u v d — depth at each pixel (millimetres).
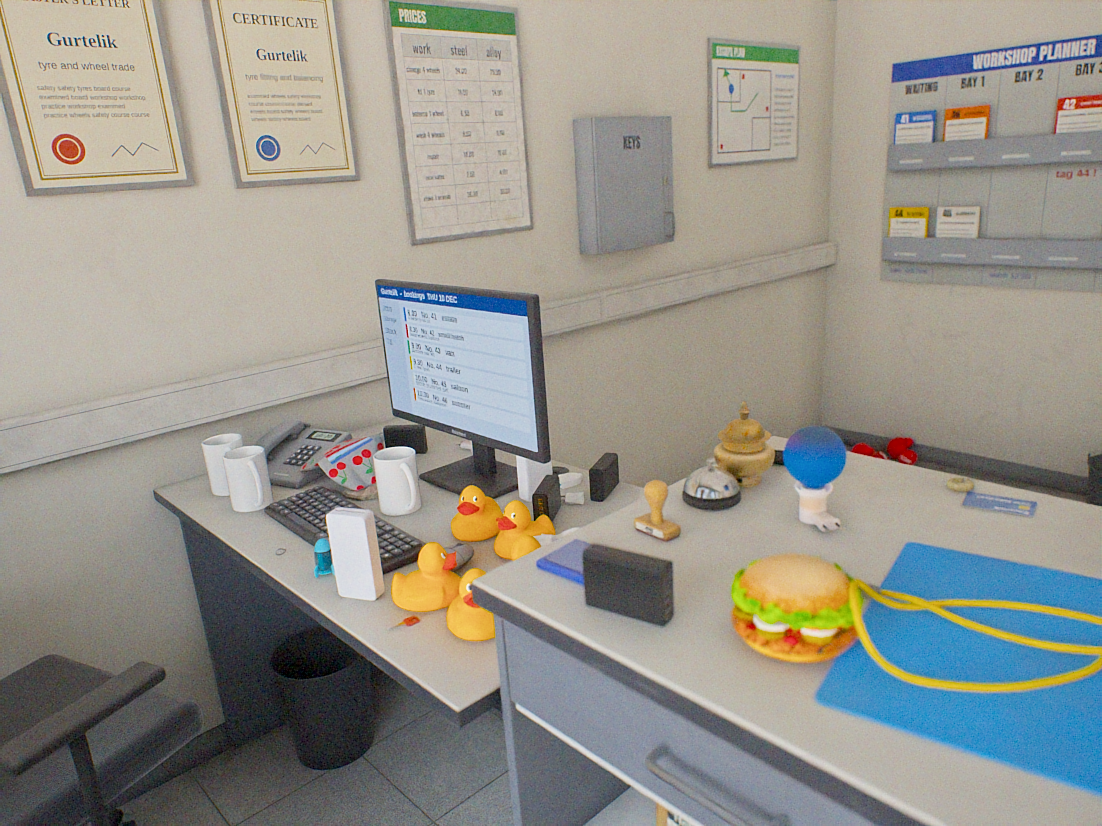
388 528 1502
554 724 974
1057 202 3029
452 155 2241
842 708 715
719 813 740
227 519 1656
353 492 1719
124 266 1736
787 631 796
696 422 3287
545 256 2562
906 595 863
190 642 1986
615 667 824
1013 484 3376
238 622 2038
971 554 965
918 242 3391
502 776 1943
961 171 3245
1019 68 3009
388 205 2147
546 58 2424
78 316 1693
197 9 1745
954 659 772
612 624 875
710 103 2968
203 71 1775
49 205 1623
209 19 1753
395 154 2134
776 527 1075
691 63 2877
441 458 1927
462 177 2277
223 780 1993
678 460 3248
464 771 1968
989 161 3117
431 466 1879
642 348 2970
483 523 1475
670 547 1039
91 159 1647
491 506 1534
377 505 1675
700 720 750
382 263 2165
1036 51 2957
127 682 1275
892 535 1031
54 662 1635
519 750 1069
